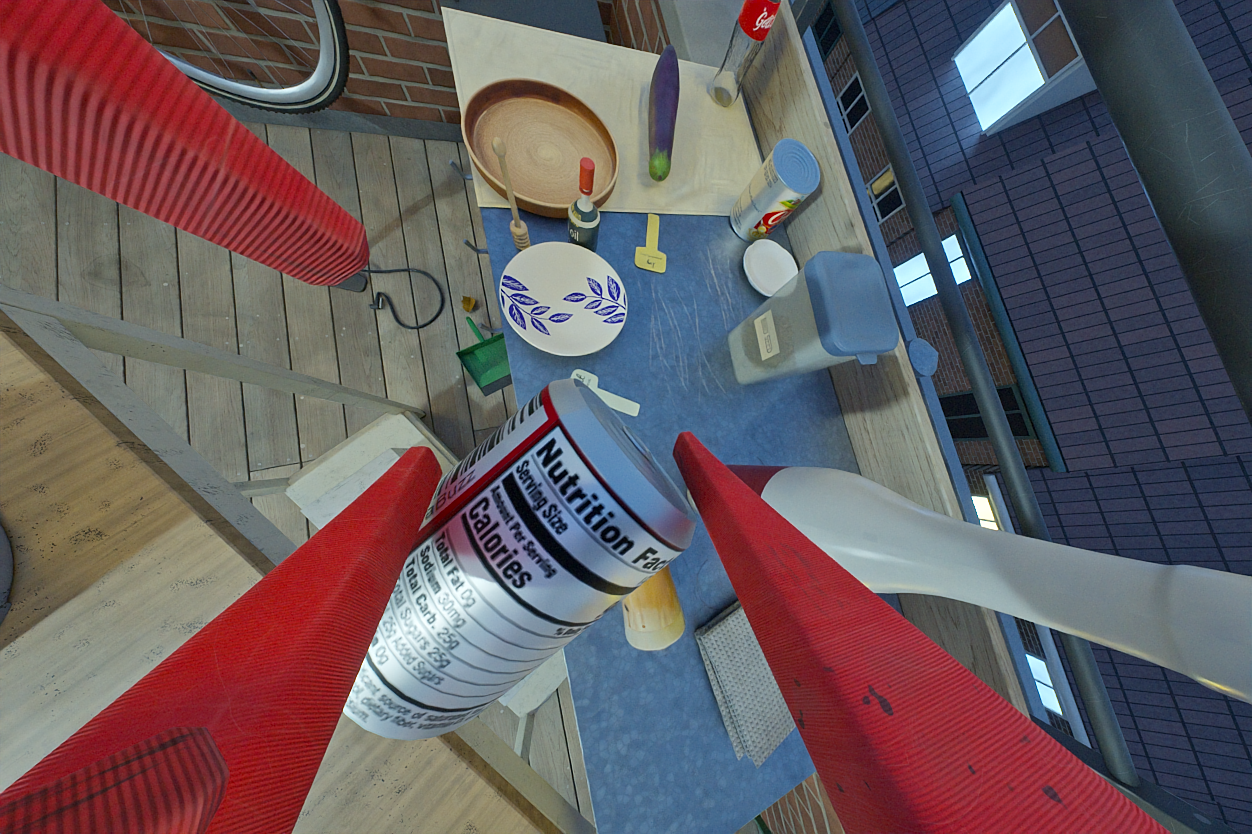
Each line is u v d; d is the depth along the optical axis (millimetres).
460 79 329
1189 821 306
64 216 852
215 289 921
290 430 915
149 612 237
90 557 233
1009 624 1547
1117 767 344
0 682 211
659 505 53
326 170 1067
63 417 241
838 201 359
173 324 879
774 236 430
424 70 994
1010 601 97
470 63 336
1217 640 65
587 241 303
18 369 239
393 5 847
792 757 308
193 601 245
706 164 414
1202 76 236
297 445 914
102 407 257
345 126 1095
